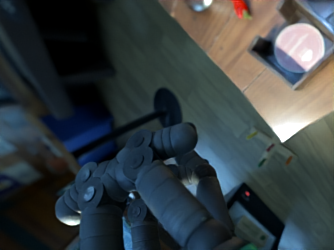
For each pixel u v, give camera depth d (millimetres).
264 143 1175
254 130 1088
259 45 176
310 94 262
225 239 52
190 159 87
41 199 917
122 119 1298
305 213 1652
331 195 1366
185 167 86
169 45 621
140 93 972
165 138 51
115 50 609
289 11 131
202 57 703
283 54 203
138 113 1181
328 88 242
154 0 370
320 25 134
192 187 1964
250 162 1361
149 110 1129
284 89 267
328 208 1495
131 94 986
